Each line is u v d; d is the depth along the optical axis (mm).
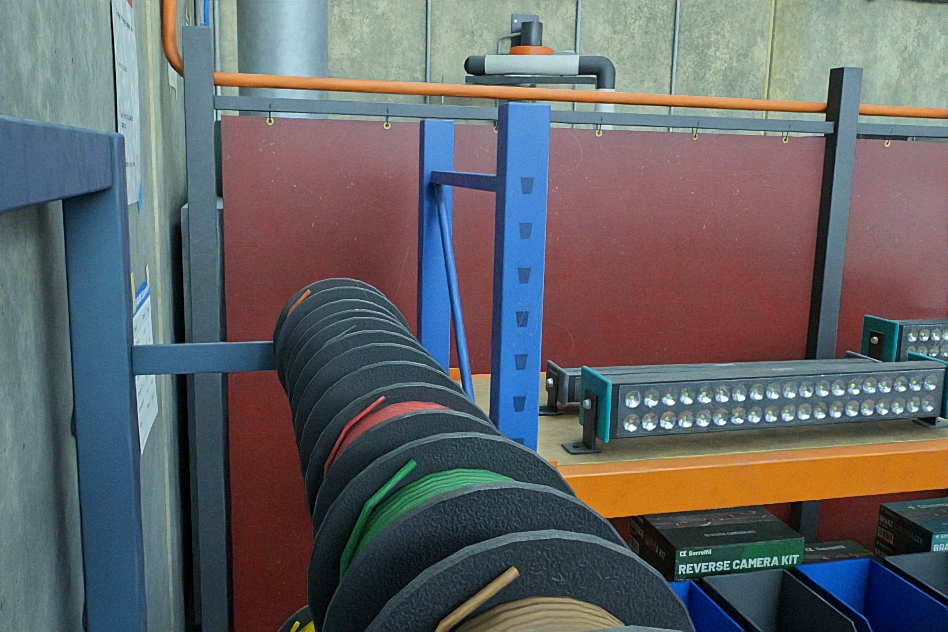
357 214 1676
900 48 6923
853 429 1237
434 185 1384
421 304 1419
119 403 648
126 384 648
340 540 281
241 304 1649
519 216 954
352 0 5785
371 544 236
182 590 1777
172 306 1683
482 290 1769
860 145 1937
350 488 279
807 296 1971
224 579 1712
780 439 1182
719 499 1087
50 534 635
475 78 5136
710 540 1442
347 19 5798
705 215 1869
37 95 624
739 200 1883
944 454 1167
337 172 1652
